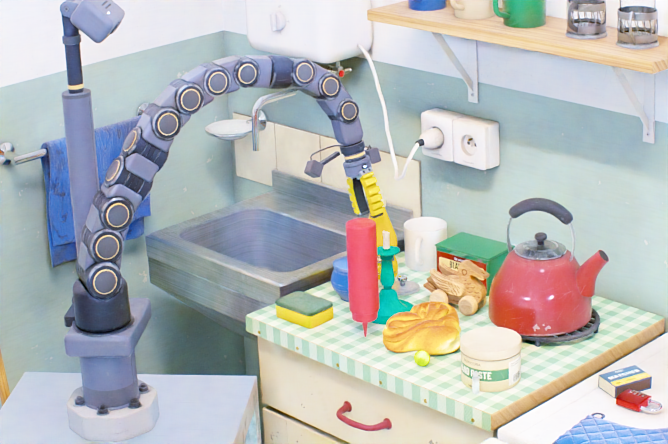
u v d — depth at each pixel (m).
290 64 2.591
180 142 3.397
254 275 2.923
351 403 2.634
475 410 2.378
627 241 2.703
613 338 2.600
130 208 2.509
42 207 3.162
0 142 3.054
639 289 2.709
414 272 2.938
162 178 3.381
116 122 3.258
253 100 3.403
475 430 2.415
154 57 3.296
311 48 2.979
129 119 3.191
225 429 2.598
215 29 3.403
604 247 2.747
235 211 3.291
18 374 3.200
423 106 3.007
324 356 2.629
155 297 3.435
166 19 3.297
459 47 2.894
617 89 2.635
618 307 2.727
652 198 2.636
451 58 2.825
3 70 3.023
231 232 3.287
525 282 2.577
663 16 2.520
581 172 2.745
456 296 2.741
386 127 2.990
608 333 2.621
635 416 2.362
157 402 2.642
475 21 2.679
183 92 2.506
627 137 2.645
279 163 3.378
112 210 2.493
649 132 2.598
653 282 2.680
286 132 3.333
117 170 2.498
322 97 2.630
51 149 3.048
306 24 2.972
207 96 2.531
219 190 3.509
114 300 2.529
